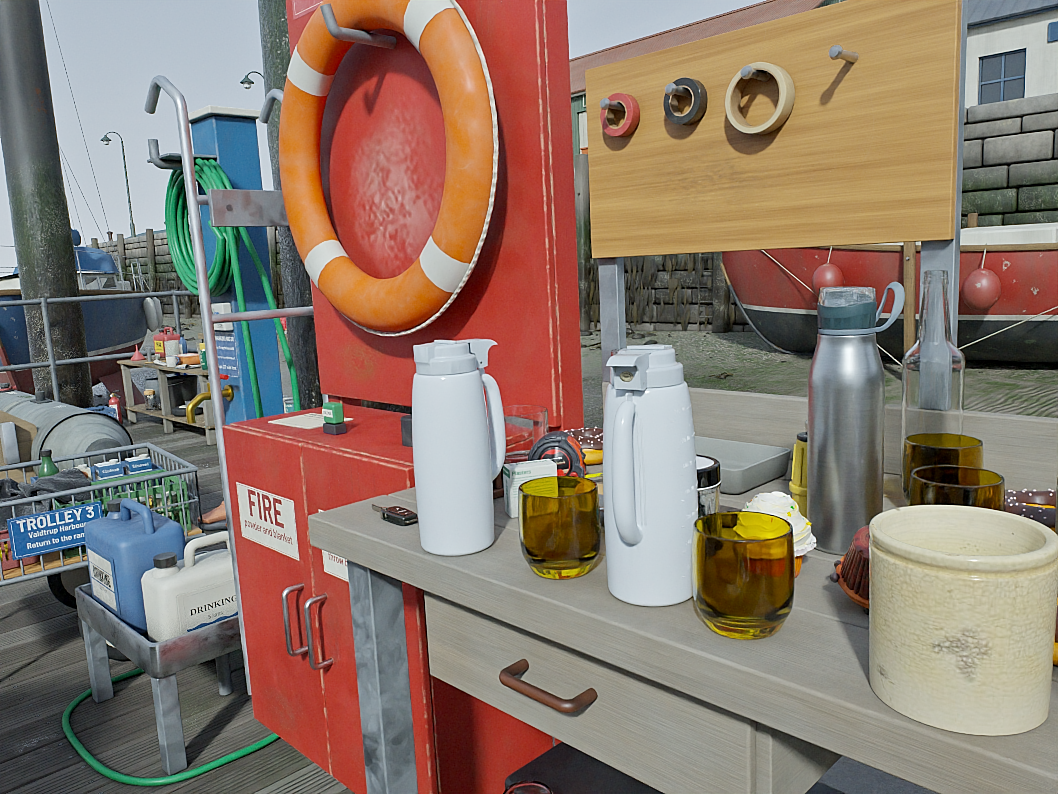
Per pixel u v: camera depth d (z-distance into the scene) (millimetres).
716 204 1200
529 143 1400
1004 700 500
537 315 1446
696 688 638
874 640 553
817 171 1086
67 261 6756
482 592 810
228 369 2252
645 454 691
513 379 1513
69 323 6778
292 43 1871
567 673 795
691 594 724
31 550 2343
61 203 6708
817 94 1072
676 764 713
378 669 1045
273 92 2010
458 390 841
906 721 525
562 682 802
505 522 973
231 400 2268
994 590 489
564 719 807
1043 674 507
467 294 1569
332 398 2006
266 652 1782
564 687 801
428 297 1509
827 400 794
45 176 6580
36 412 3560
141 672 2465
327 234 1764
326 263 1731
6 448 3246
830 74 1056
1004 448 988
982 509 575
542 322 1439
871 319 784
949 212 980
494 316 1525
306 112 1727
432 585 868
